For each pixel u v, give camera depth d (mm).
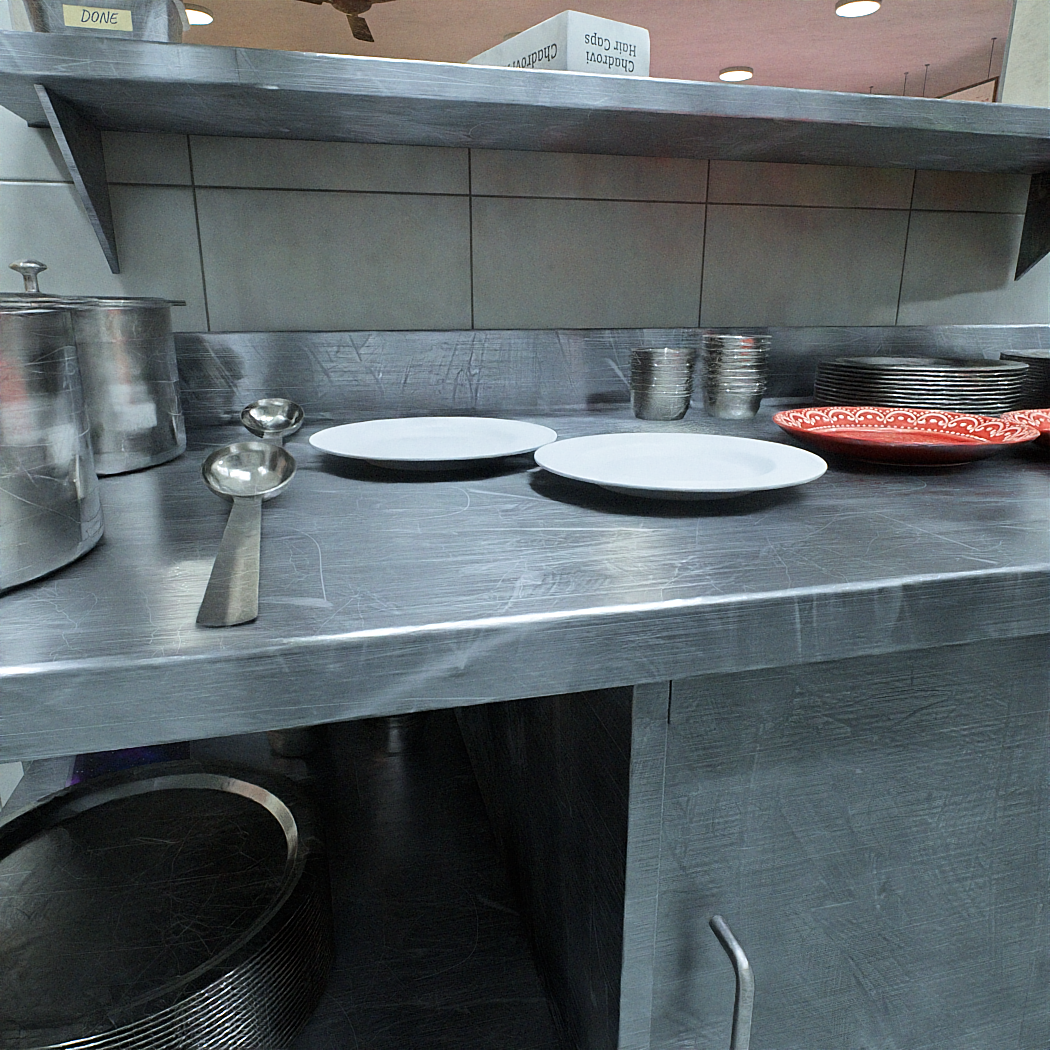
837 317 1047
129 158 800
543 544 429
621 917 416
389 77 656
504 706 693
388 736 847
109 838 586
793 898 477
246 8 5465
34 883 540
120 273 825
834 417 767
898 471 614
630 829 398
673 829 439
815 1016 511
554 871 554
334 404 890
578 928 502
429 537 442
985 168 1016
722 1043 496
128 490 553
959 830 498
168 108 701
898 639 382
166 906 519
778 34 6000
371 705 322
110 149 793
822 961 499
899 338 1050
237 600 339
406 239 886
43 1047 410
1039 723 490
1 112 763
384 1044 522
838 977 507
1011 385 821
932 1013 541
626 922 414
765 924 477
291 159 836
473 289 920
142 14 639
